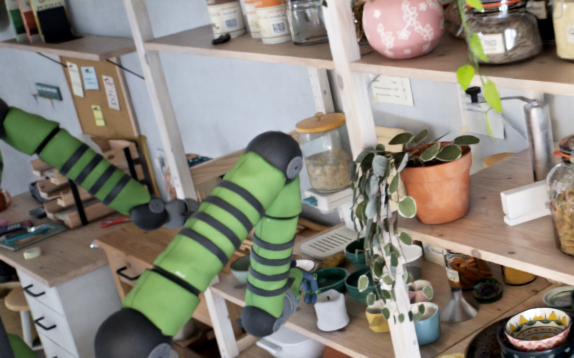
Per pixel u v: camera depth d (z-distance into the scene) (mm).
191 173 2462
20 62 4581
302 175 3031
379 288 2229
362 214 1749
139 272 3031
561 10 1439
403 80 2488
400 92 2516
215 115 3319
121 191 1990
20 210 4002
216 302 2546
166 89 2373
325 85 2710
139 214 2008
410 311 1755
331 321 2178
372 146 1795
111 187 1983
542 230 1679
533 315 1867
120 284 3209
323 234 2764
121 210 2021
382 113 2609
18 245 3540
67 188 3853
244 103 3142
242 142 3244
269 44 2030
